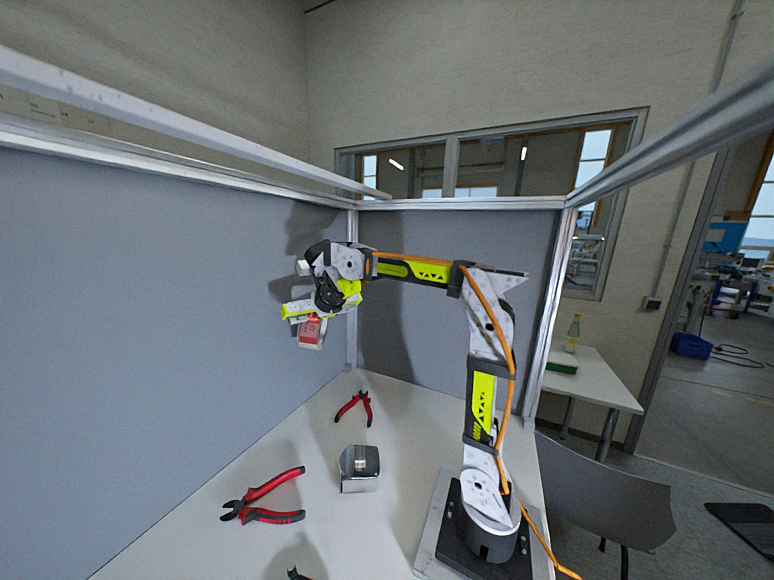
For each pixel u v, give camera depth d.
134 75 1.287
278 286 0.623
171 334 0.429
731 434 1.942
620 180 0.303
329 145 2.307
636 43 1.354
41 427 0.314
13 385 0.291
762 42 1.179
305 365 0.757
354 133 2.175
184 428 0.468
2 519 0.297
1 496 0.294
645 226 1.477
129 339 0.380
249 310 0.559
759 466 1.666
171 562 0.395
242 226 0.517
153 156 0.354
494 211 0.676
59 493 0.336
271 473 0.545
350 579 0.384
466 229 0.716
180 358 0.446
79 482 0.352
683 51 1.288
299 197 0.608
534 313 0.682
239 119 1.789
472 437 0.376
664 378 2.718
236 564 0.396
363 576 0.388
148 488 0.428
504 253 0.685
